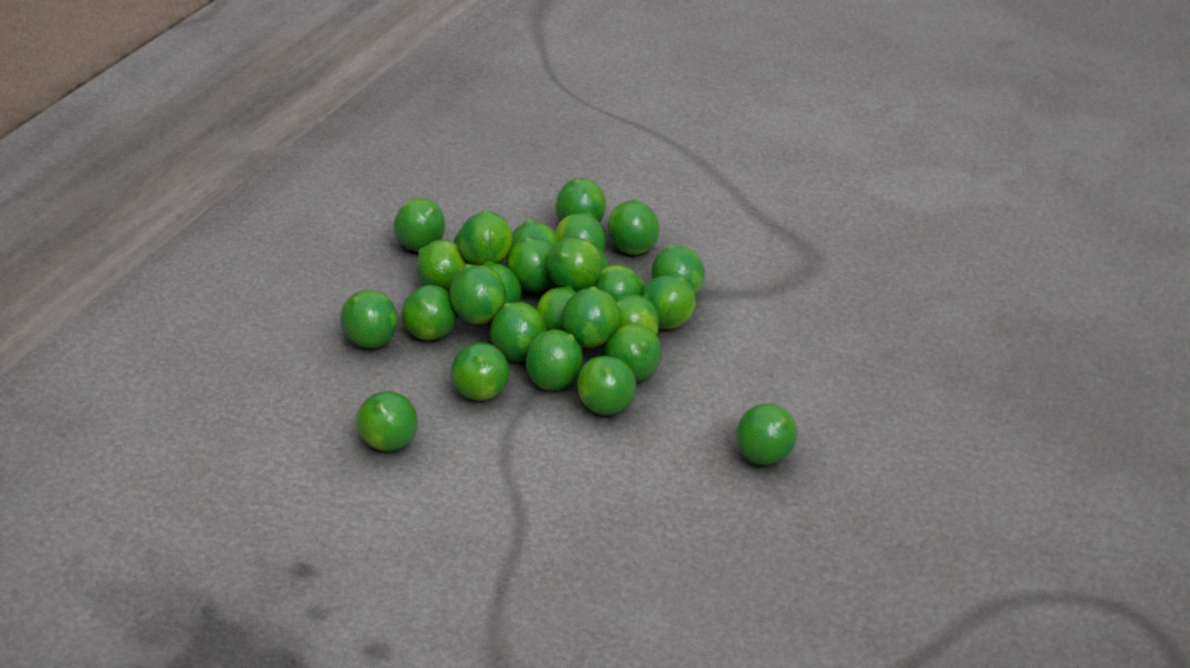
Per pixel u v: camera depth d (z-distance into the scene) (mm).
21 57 2350
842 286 1925
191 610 1491
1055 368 1804
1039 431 1715
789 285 1925
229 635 1467
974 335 1851
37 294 1881
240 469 1649
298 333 1833
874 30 2471
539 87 2297
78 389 1744
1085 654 1455
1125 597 1514
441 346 1819
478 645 1465
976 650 1462
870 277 1941
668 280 1826
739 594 1521
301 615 1490
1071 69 2391
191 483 1630
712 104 2270
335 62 2346
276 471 1648
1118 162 2175
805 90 2310
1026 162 2167
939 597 1517
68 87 2279
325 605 1501
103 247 1961
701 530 1590
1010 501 1626
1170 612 1497
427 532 1582
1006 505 1621
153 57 2353
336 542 1568
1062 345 1838
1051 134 2230
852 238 2008
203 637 1464
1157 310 1897
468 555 1558
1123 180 2137
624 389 1698
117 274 1917
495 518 1600
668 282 1824
